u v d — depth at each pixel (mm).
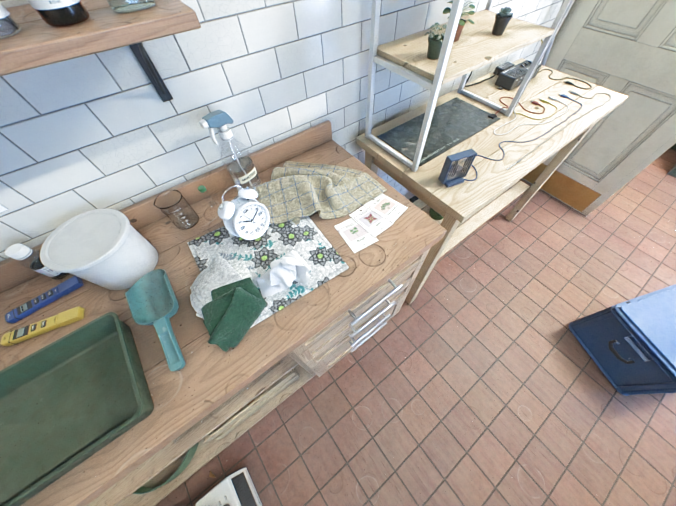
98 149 581
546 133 1002
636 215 1903
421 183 858
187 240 718
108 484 449
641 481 1099
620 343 1219
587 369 1341
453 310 1526
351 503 1075
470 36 798
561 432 1196
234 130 739
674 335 1120
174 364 523
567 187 1891
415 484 1104
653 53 1276
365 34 788
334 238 714
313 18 670
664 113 1359
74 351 543
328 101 867
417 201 1604
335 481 1113
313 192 756
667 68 1267
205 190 738
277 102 762
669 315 1169
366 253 685
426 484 1104
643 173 2151
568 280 1623
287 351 568
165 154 671
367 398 1283
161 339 539
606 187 1709
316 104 847
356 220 744
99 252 540
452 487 1097
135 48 507
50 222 618
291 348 571
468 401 1270
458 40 782
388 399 1279
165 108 605
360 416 1242
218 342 535
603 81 1466
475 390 1295
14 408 499
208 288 581
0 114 463
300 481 1115
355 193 803
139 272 629
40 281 653
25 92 464
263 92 718
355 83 885
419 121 1055
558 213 1925
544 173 1525
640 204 1962
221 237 717
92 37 336
